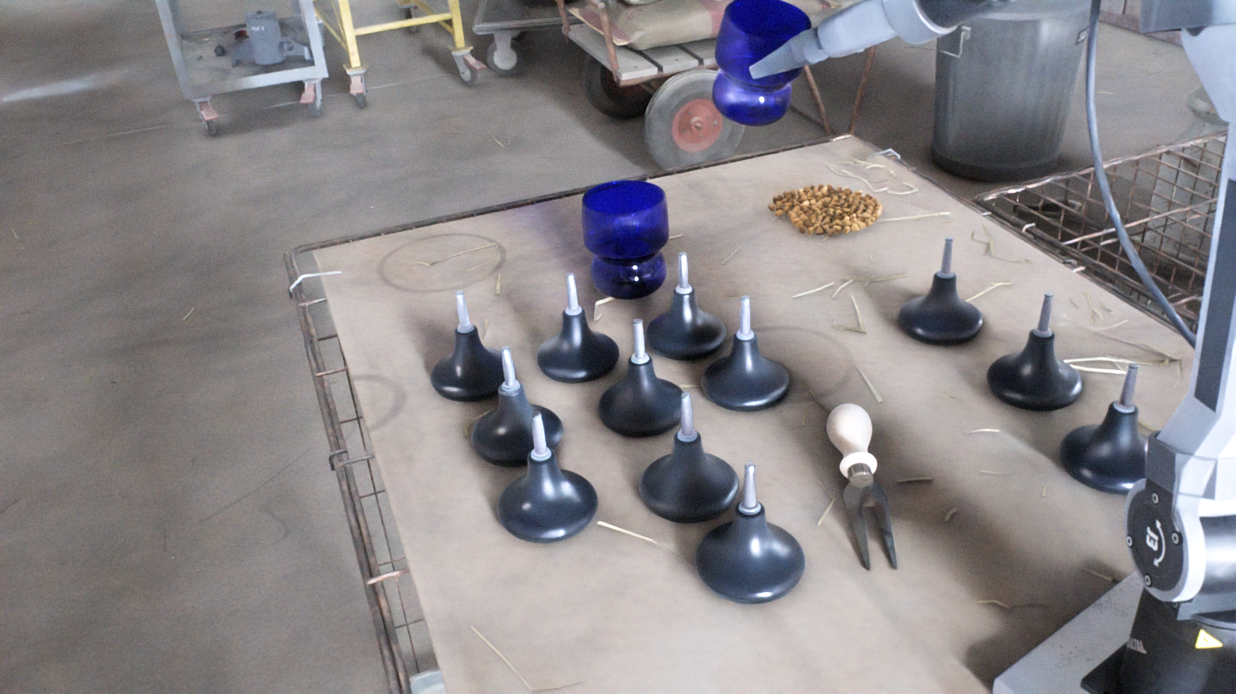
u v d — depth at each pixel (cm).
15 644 181.3
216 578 191.9
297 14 456.0
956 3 80.4
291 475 216.2
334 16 527.5
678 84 313.2
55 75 470.1
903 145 342.8
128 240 317.7
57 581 193.9
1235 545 52.0
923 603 70.4
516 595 73.3
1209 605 54.6
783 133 358.0
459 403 93.5
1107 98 367.0
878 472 82.0
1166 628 56.5
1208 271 50.5
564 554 76.5
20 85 460.5
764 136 356.8
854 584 72.2
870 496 78.2
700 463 78.6
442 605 73.0
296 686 169.7
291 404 238.1
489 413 89.1
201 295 285.0
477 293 110.3
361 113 401.8
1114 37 423.2
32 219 335.6
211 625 182.2
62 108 429.6
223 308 278.1
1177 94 366.1
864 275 108.5
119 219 331.4
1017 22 287.6
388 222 317.1
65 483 218.6
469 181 339.8
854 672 66.0
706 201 126.1
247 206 333.8
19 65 487.5
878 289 105.9
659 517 79.2
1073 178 313.5
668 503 78.1
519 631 70.5
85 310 281.9
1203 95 246.6
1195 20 46.7
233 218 326.7
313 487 212.4
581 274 112.5
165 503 211.0
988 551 74.1
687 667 67.1
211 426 232.7
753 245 115.7
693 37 321.4
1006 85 298.4
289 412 235.4
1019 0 284.2
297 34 435.5
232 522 204.9
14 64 489.4
